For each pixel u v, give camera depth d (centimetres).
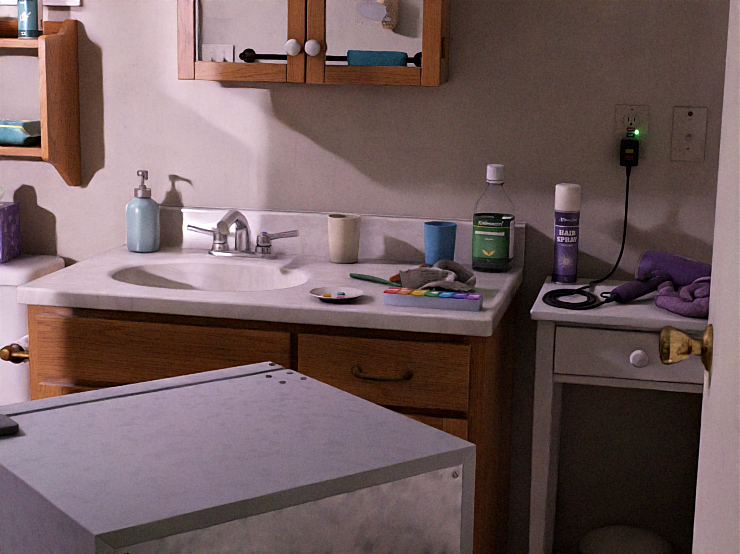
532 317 246.8
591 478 287.8
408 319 232.2
